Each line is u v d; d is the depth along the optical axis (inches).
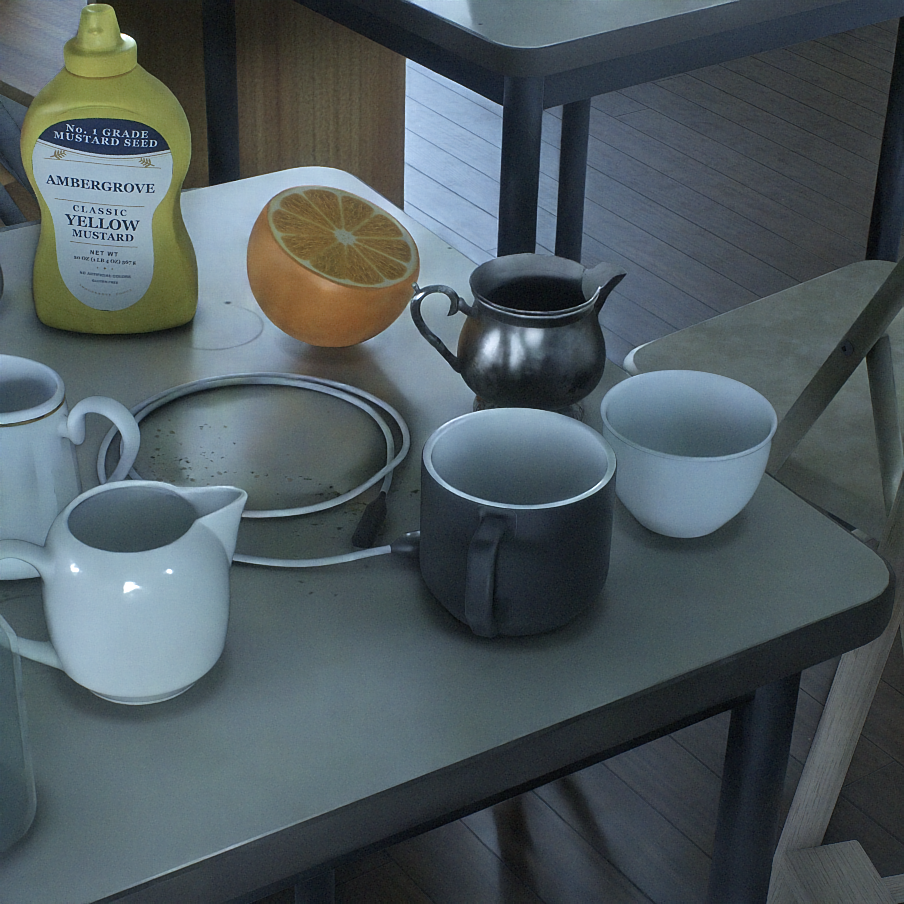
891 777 77.25
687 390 40.44
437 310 47.51
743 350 71.09
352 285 43.50
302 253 43.66
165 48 84.28
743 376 69.46
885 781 77.04
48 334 45.98
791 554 39.06
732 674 36.30
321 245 44.15
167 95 43.92
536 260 42.78
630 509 39.12
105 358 45.08
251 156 90.26
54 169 43.88
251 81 88.46
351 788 32.84
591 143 130.73
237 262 49.44
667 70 69.40
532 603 35.60
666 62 69.19
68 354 45.19
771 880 60.37
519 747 34.04
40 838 31.60
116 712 34.35
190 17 84.57
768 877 42.70
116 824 31.94
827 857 58.60
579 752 34.95
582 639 36.51
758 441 39.51
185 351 45.45
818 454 65.11
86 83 42.88
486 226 119.30
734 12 67.76
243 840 31.70
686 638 36.62
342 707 34.65
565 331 40.97
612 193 123.94
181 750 33.54
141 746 33.60
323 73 91.39
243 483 40.74
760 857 42.09
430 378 44.68
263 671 35.45
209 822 32.04
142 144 43.64
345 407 43.48
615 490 39.21
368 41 92.61
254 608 37.06
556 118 134.29
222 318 46.88
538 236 118.31
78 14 96.14
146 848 31.48
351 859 35.55
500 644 36.32
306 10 89.10
